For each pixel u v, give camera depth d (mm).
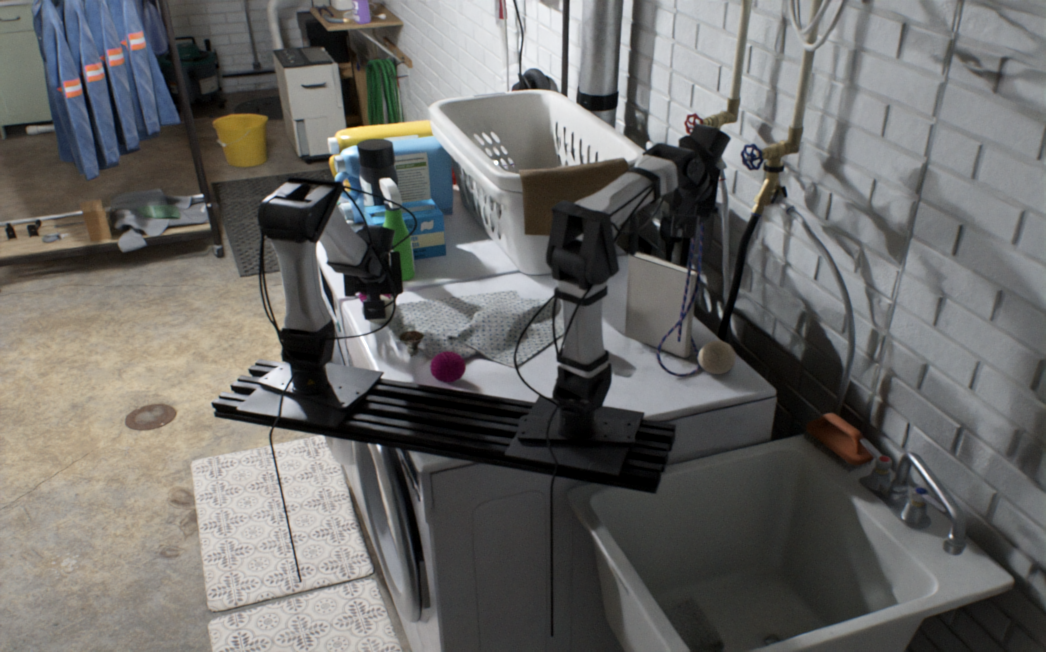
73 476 3200
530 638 2101
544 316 2197
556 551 1981
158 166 5643
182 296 4274
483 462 1743
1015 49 1458
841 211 1936
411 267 2352
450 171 2626
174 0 6447
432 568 1894
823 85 1903
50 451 3317
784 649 1539
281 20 6749
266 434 3395
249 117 5700
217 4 6552
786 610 2031
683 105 2441
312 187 5336
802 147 2017
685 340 2028
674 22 2391
